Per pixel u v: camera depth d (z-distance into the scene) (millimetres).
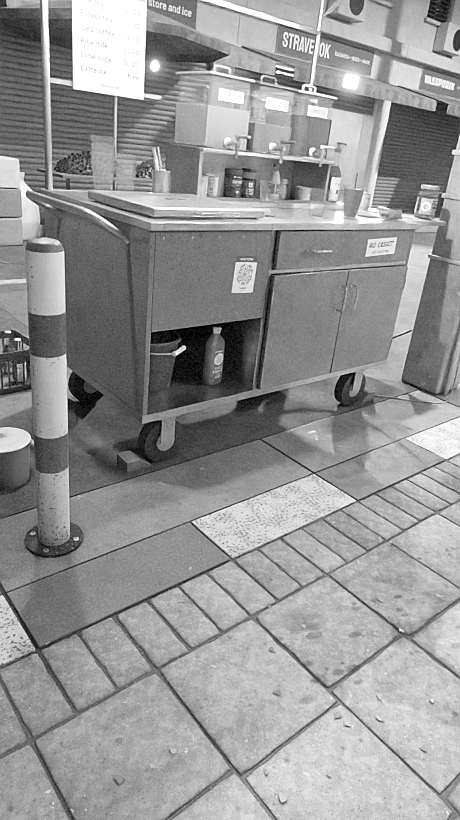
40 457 1559
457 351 3035
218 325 2381
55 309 1398
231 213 1881
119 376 2055
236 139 2345
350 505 2073
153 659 1368
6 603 1476
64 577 1582
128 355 1974
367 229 2338
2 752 1133
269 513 1961
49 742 1159
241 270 2014
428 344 3103
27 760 1121
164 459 2204
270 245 2059
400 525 1980
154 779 1114
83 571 1611
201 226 1813
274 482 2147
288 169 2973
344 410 2826
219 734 1212
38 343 1422
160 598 1552
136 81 2263
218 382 2314
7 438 1916
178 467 2174
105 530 1787
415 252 8234
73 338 2293
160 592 1575
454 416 2898
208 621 1495
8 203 5533
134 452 2244
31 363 1460
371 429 2658
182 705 1271
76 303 2210
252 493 2063
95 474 2072
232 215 1881
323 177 2858
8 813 1032
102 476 2065
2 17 5429
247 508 1975
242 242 1970
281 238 2051
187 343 2579
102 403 2617
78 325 2234
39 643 1372
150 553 1709
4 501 1870
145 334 1861
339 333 2482
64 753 1142
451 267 2917
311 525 1931
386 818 1092
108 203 1937
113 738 1181
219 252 1923
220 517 1911
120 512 1880
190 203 1959
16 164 5459
